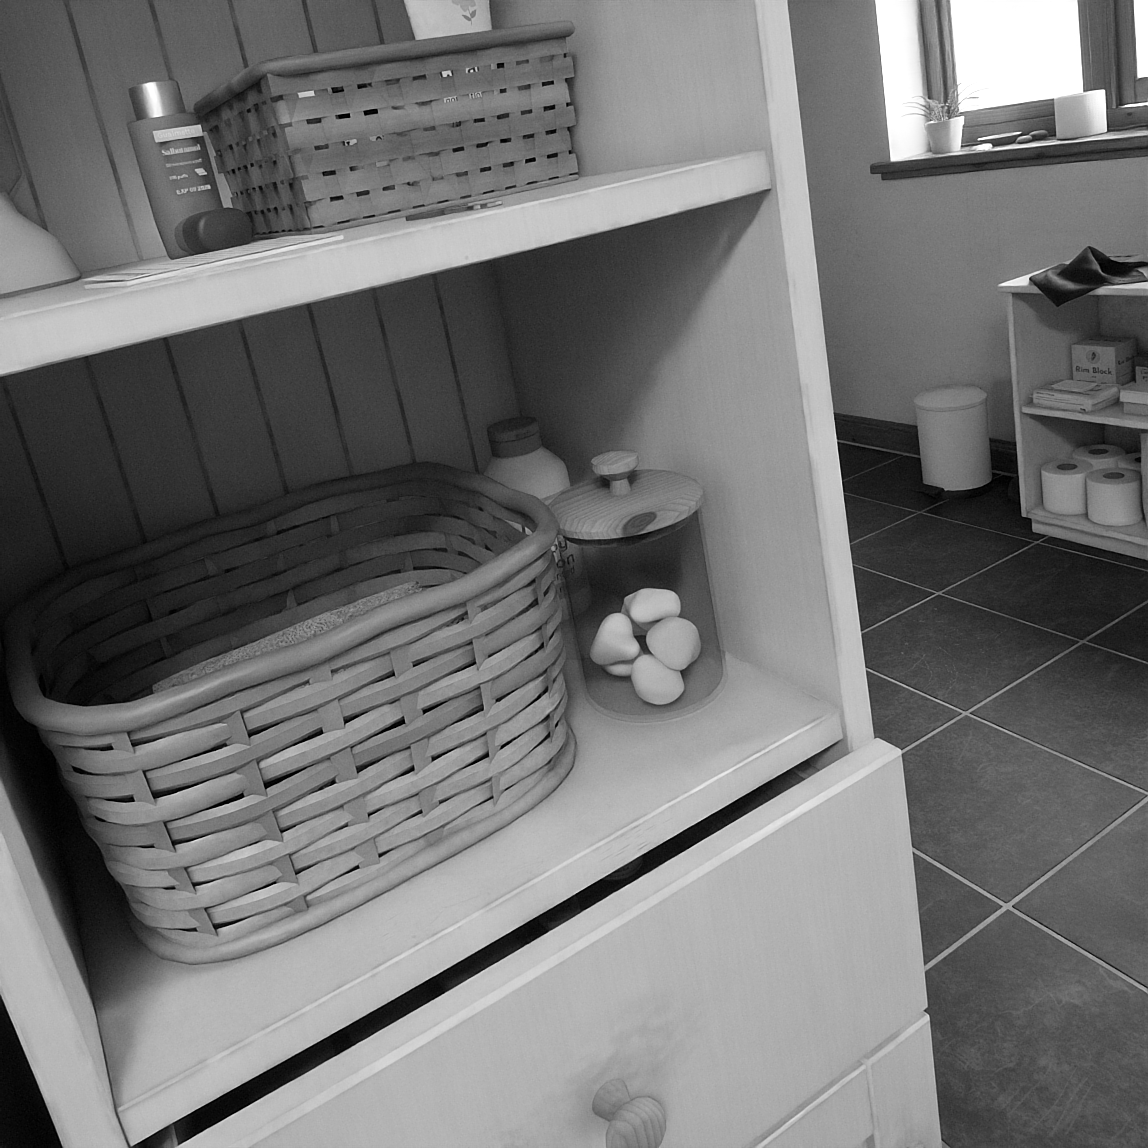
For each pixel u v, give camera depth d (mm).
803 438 492
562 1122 447
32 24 569
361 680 431
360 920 446
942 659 2030
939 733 1806
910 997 557
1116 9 2446
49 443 603
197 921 433
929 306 2955
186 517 647
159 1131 411
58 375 600
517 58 526
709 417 553
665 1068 473
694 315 538
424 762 458
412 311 702
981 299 2798
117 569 577
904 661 2048
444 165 518
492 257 397
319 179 488
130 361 618
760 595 561
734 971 486
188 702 394
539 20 584
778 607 550
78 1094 360
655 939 458
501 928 444
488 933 441
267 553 621
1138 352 2427
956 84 2888
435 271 386
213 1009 412
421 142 509
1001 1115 1122
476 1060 419
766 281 482
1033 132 2648
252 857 425
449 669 453
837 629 516
